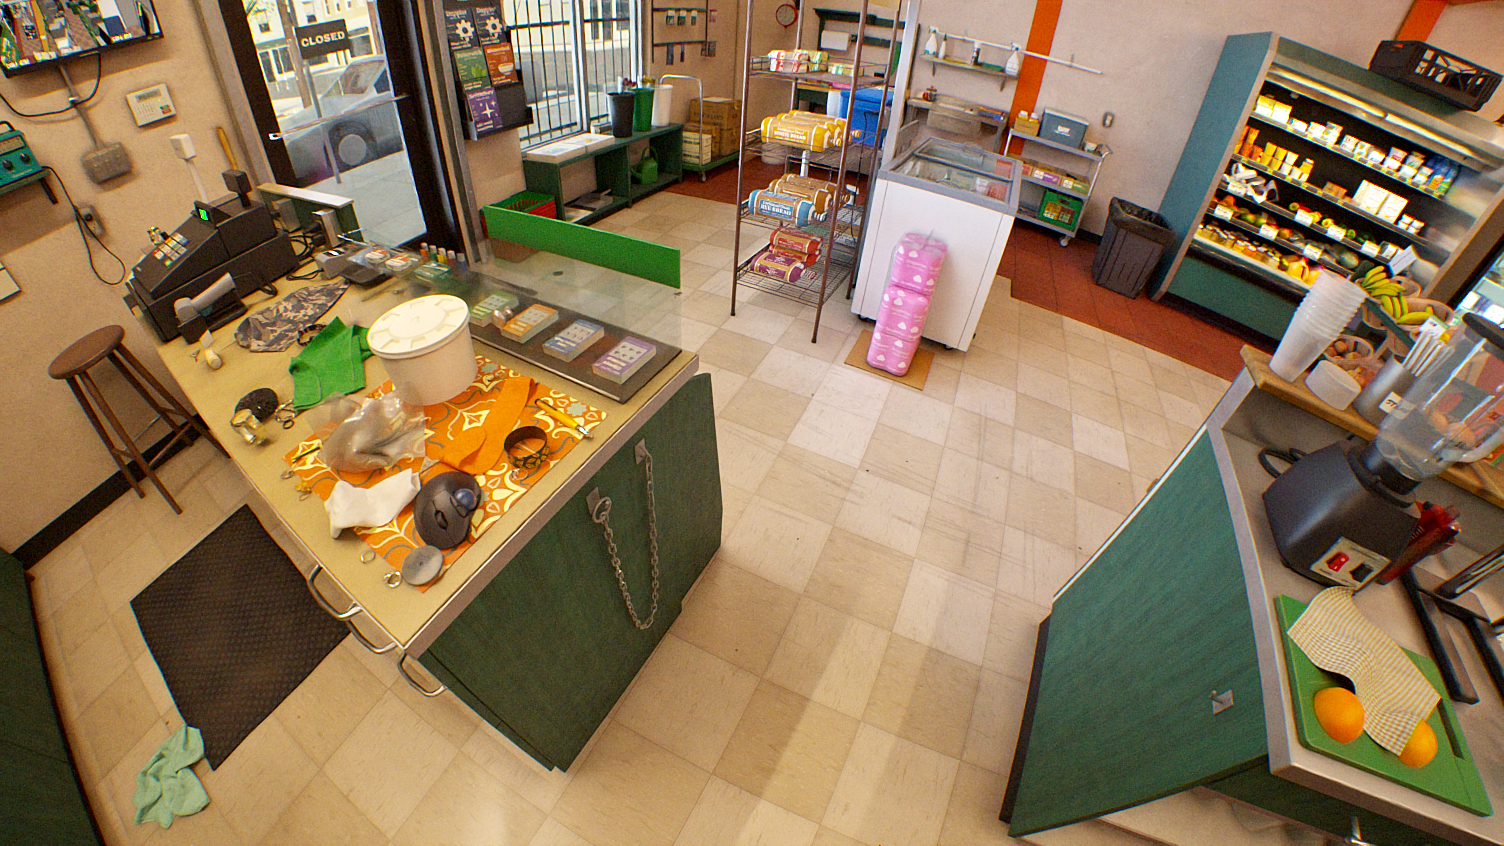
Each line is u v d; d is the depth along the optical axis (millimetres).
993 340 2734
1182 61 2869
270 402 758
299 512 624
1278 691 461
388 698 1245
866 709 1318
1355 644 445
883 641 1471
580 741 1178
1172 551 886
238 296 1007
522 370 874
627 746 1227
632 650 1270
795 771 1194
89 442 1457
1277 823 603
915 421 2201
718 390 2296
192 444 1885
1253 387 763
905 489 1916
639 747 1228
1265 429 786
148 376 1451
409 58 2249
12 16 743
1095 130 3584
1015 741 1227
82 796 812
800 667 1411
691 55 4194
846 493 1895
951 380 2433
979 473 1987
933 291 2304
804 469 1975
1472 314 357
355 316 1007
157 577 1379
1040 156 3979
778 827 1090
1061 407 2327
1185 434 2227
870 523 1797
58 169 1074
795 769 1198
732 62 4793
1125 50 3068
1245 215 2750
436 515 602
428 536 602
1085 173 3846
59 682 1026
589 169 3776
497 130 2697
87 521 1498
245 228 1028
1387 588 546
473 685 690
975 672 1388
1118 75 3215
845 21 4030
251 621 1334
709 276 3080
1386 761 353
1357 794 350
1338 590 541
